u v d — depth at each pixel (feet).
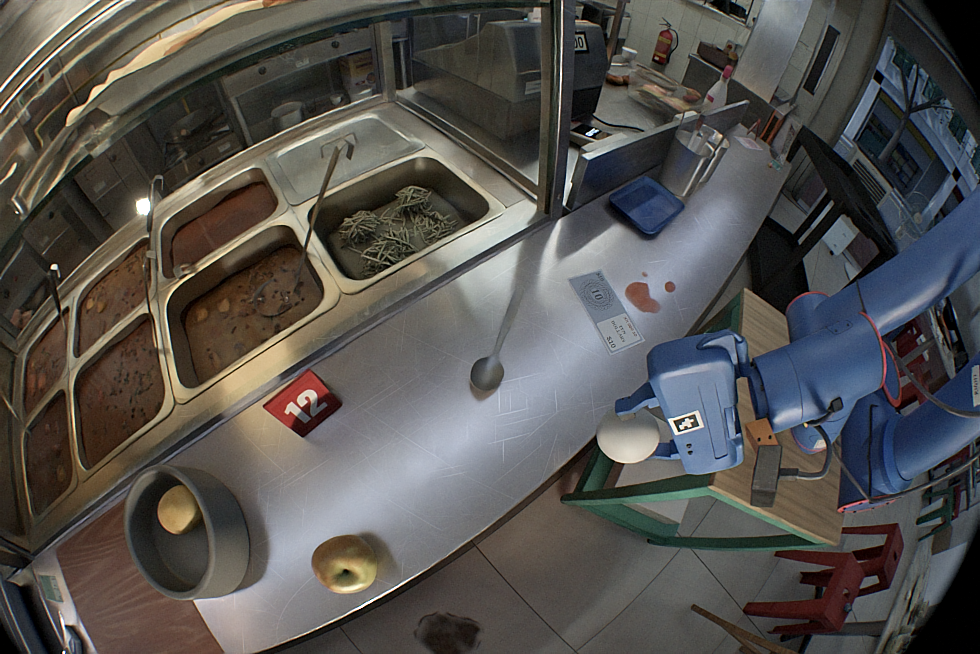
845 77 3.565
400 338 1.536
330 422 1.327
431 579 3.089
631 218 1.931
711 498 3.446
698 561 3.009
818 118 5.295
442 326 1.572
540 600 2.949
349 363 1.466
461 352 1.509
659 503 2.800
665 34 7.553
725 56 4.598
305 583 0.971
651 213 2.023
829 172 2.715
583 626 2.727
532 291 1.684
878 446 0.604
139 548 0.759
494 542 3.336
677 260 1.839
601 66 2.231
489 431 1.334
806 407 0.618
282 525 1.087
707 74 5.113
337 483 1.200
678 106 2.809
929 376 2.234
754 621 2.267
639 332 1.577
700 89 5.506
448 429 1.334
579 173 1.771
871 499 0.529
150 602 0.735
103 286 1.727
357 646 2.557
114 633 0.510
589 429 1.337
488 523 1.145
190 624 0.742
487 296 1.662
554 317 1.611
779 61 3.511
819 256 6.105
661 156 2.297
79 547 0.730
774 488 0.538
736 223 2.090
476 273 1.730
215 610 0.823
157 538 0.895
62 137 0.573
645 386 0.950
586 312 1.627
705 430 0.880
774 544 1.413
